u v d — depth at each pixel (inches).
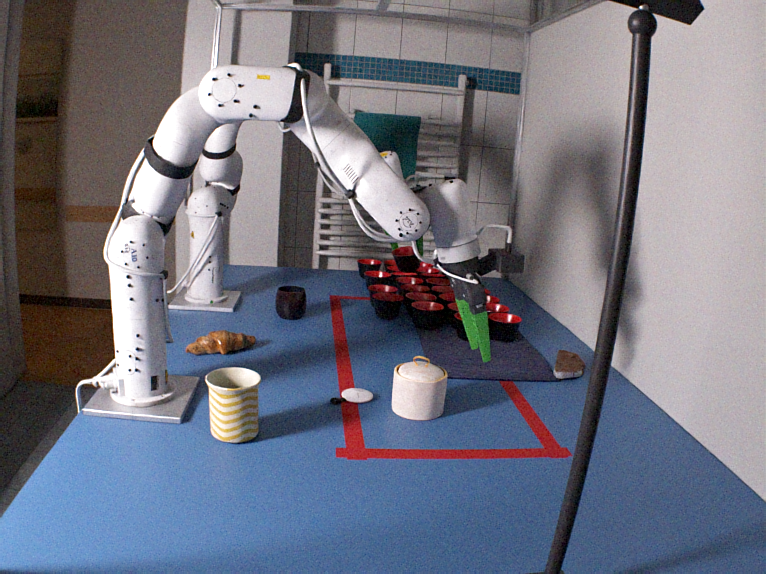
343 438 38.19
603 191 57.89
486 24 78.99
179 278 88.91
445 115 101.11
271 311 64.00
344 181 37.63
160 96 142.90
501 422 42.00
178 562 24.53
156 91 142.44
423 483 33.57
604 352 21.15
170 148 35.73
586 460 22.23
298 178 101.32
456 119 98.14
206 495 30.24
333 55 96.67
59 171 144.27
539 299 74.85
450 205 38.90
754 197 34.73
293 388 45.19
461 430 40.46
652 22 18.11
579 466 22.32
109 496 28.58
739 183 36.35
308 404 42.70
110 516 26.92
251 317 61.39
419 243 65.26
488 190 105.12
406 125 96.71
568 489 22.77
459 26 97.43
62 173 144.51
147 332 37.99
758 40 33.07
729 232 37.56
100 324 142.64
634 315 50.90
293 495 31.28
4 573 20.89
